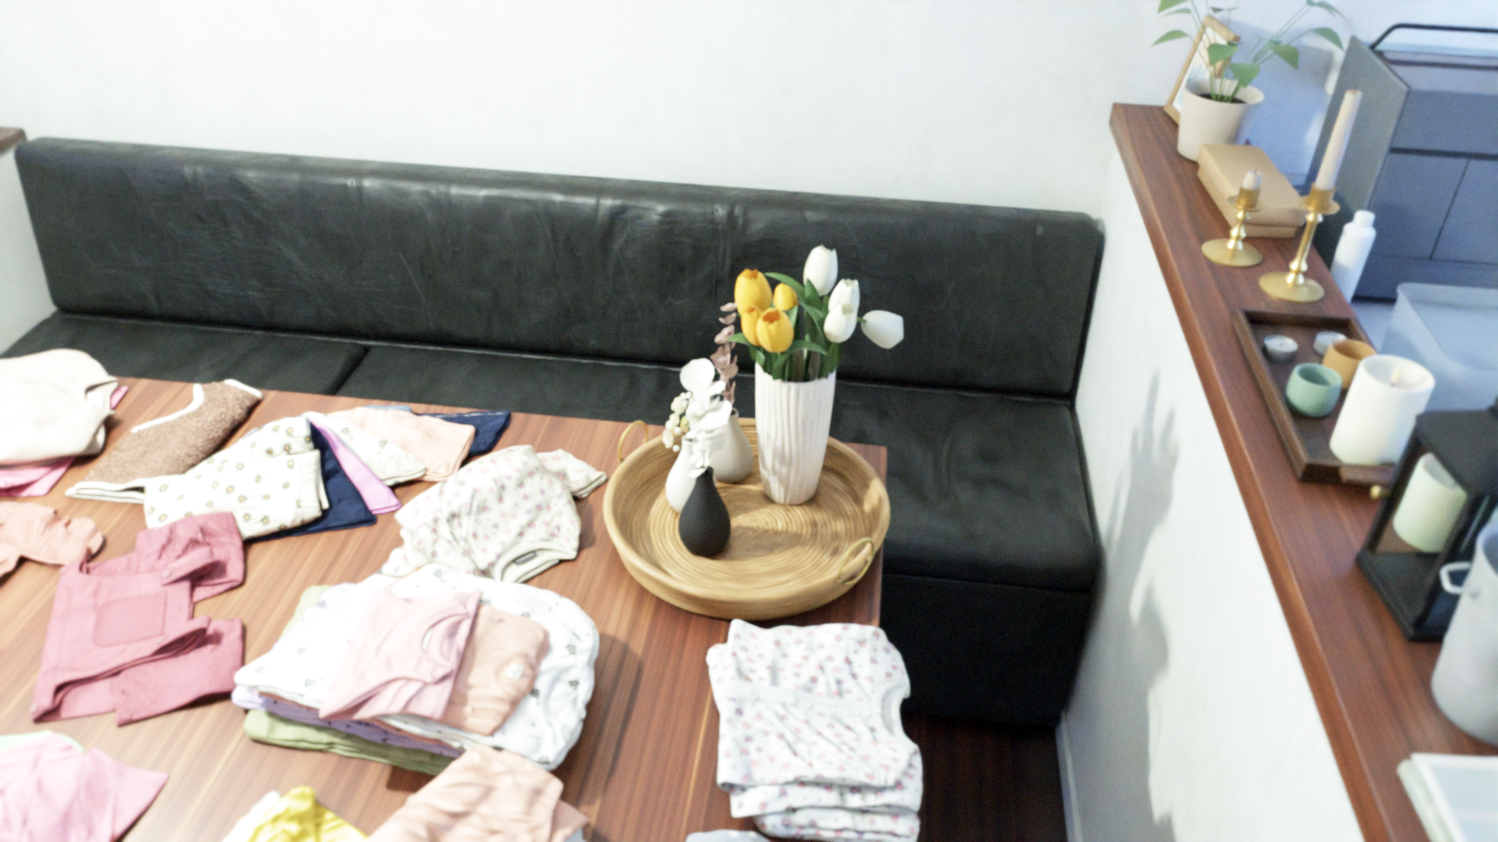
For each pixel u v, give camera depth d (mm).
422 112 2388
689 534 1492
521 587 1367
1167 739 1552
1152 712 1636
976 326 2325
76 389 1743
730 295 2351
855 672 1314
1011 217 2243
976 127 2270
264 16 2311
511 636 1294
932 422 2283
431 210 2337
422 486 1636
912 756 1226
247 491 1525
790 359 1463
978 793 2138
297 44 2336
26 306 2573
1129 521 1867
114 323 2512
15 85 2461
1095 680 2007
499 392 2331
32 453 1609
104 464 1632
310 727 1263
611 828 1187
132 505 1585
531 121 2371
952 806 2113
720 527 1492
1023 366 2357
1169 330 1727
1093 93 2206
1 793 1129
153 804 1196
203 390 1787
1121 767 1779
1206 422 1505
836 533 1565
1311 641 1062
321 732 1258
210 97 2424
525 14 2248
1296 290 1581
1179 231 1748
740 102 2297
